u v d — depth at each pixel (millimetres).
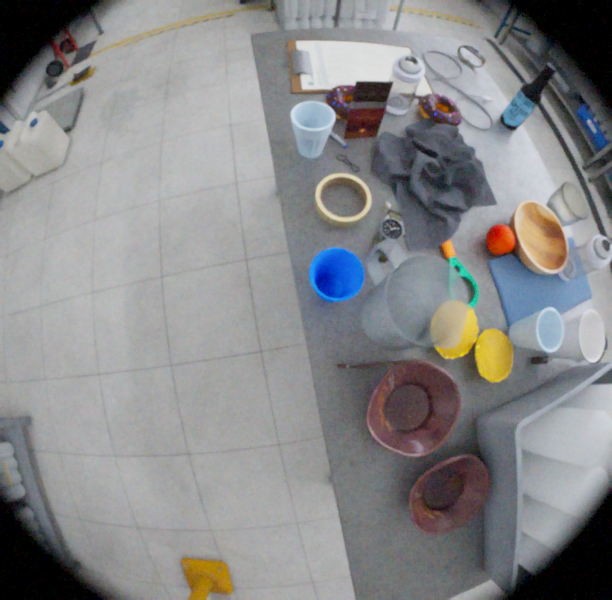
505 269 507
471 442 449
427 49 636
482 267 509
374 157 533
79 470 1162
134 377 1277
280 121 557
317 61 596
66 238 1399
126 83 1639
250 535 1148
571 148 1664
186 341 1318
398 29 1822
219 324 1336
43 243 1391
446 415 421
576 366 462
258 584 1083
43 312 1316
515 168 560
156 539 1113
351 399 462
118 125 1553
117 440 1213
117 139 1529
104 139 1531
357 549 409
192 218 1429
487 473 388
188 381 1284
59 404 1227
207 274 1377
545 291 502
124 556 1070
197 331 1328
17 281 1343
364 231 514
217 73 1641
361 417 457
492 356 451
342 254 426
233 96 1593
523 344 438
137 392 1264
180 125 1545
